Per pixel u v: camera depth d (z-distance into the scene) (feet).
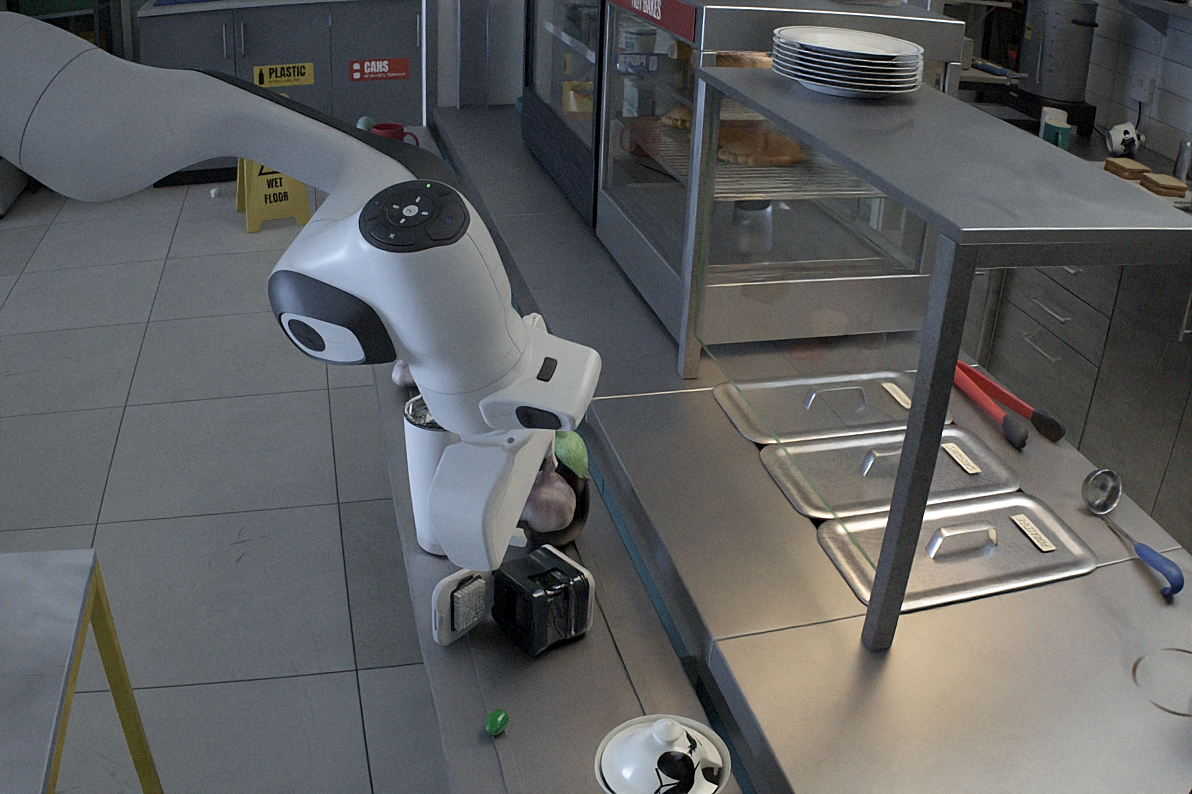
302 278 2.377
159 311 12.809
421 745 6.841
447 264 2.220
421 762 6.705
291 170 2.679
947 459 4.511
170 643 7.550
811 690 3.255
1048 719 3.110
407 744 6.841
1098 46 10.777
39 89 2.268
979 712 3.152
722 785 2.817
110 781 6.301
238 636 7.683
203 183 17.545
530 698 3.451
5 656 3.541
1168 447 8.068
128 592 8.033
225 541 8.722
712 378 5.125
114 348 11.867
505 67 9.908
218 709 6.994
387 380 5.386
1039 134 10.036
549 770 3.171
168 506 9.123
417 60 17.278
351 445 10.177
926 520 4.094
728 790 3.112
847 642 3.460
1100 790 2.828
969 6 22.197
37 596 3.862
